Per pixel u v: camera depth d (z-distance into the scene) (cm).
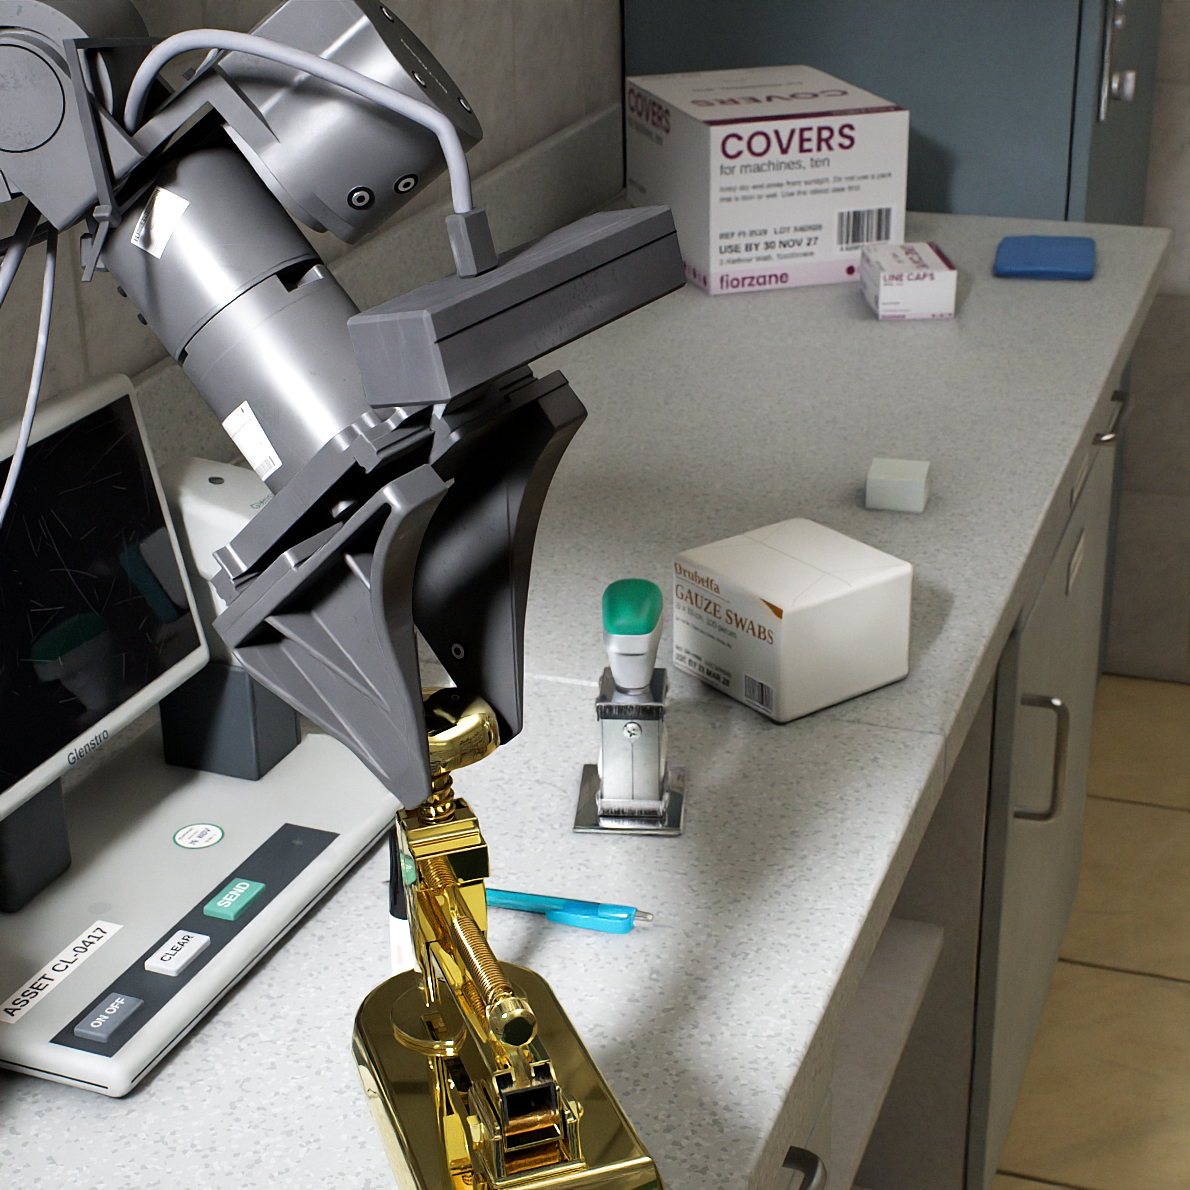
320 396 67.3
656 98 215.2
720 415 175.9
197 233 67.6
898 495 155.8
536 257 62.6
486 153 213.9
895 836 114.2
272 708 116.4
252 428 68.1
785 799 118.0
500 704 73.8
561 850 113.4
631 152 225.2
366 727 70.0
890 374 184.9
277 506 67.5
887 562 128.4
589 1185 66.5
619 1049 97.4
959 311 201.6
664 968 103.2
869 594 126.6
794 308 203.3
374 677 68.9
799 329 197.2
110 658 103.2
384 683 68.7
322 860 108.6
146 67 63.7
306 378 67.3
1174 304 312.3
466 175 61.0
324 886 108.0
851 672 127.7
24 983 99.0
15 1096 94.9
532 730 125.9
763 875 110.8
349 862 110.2
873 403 178.0
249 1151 91.2
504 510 70.9
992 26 232.4
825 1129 125.5
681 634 131.4
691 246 210.8
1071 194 236.7
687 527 154.0
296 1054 97.4
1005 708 185.1
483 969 68.7
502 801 118.3
